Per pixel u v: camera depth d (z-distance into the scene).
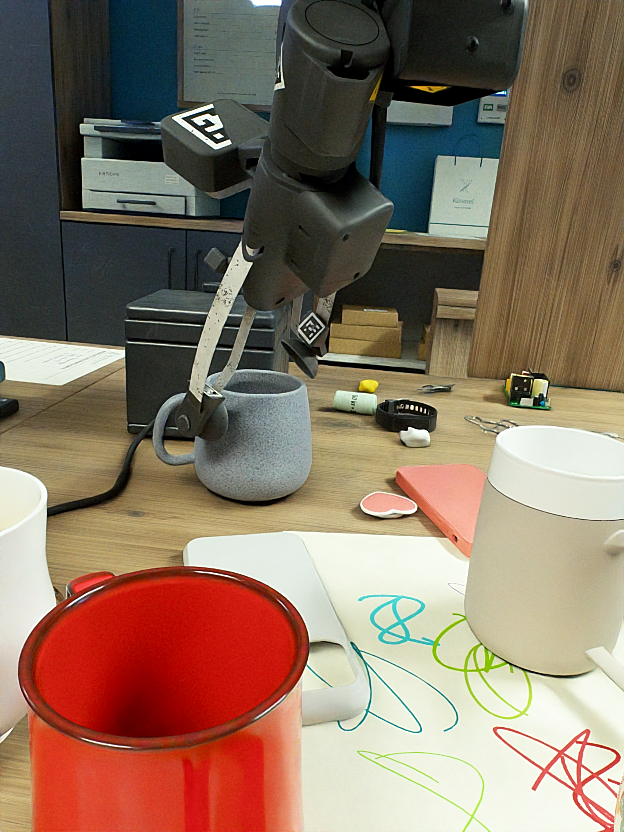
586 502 0.307
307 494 0.541
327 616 0.360
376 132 0.319
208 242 2.207
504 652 0.343
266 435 0.488
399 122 2.379
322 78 0.261
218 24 2.408
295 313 0.456
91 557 0.427
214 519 0.488
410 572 0.433
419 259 2.556
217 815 0.159
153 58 2.486
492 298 0.916
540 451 0.376
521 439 0.371
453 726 0.305
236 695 0.229
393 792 0.268
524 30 0.269
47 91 2.131
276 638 0.205
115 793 0.152
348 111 0.270
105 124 2.207
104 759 0.149
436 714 0.312
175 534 0.463
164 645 0.224
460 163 2.331
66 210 2.287
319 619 0.357
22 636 0.254
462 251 2.124
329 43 0.259
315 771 0.276
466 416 0.744
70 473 0.551
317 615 0.361
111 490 0.509
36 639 0.180
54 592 0.285
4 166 2.223
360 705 0.303
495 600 0.341
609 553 0.314
